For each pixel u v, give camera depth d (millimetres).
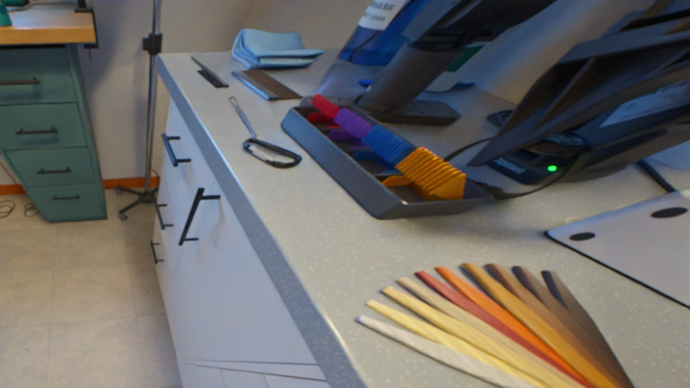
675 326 139
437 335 132
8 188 1500
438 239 177
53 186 1089
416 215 185
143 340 1006
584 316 139
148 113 924
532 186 213
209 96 326
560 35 278
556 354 126
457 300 144
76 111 774
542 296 145
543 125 155
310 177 221
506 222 187
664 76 111
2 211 1461
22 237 1339
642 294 151
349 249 172
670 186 209
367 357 129
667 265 145
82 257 1258
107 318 1063
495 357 124
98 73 953
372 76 369
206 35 868
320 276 158
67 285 1160
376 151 198
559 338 129
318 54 374
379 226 185
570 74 145
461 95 328
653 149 182
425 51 222
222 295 377
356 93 332
